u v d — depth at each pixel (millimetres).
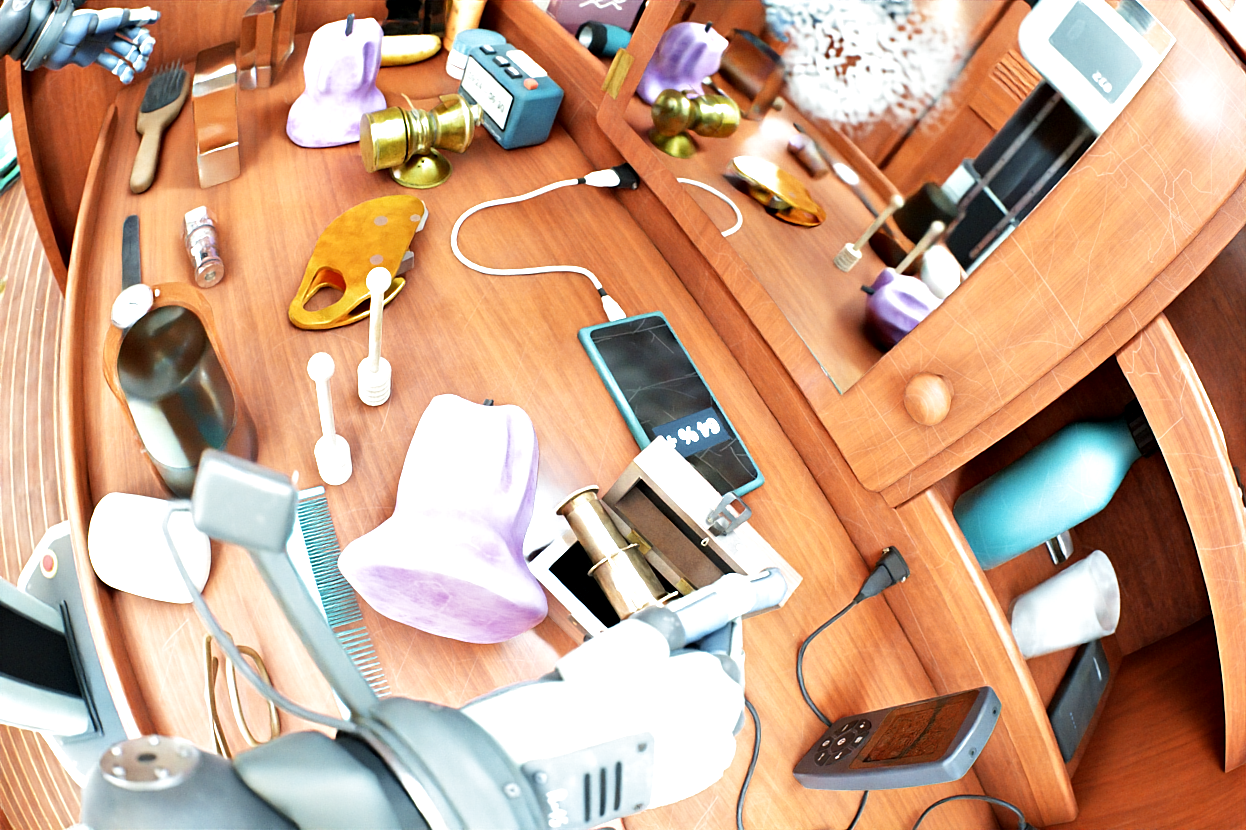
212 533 103
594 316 437
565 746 134
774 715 332
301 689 247
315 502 300
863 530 412
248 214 371
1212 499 174
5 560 607
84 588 191
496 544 246
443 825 99
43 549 539
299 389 328
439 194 446
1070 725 327
